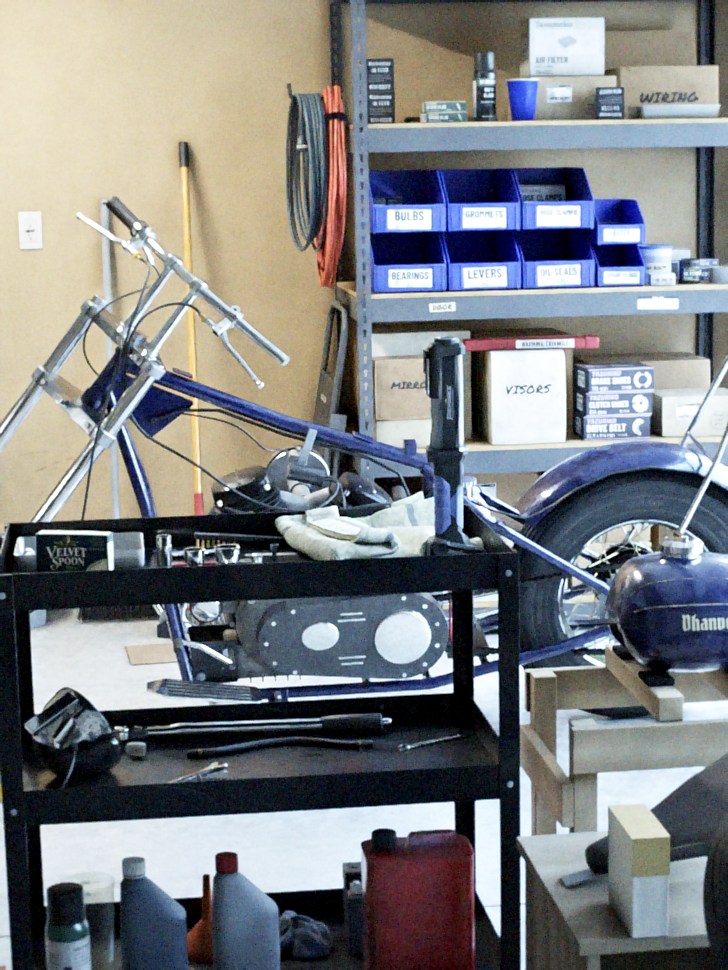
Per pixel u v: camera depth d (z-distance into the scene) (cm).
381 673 477.7
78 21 612.0
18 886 291.2
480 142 569.5
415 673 478.8
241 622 478.9
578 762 301.3
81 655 579.8
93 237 623.1
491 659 566.1
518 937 301.9
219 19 617.0
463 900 303.5
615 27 632.0
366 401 603.9
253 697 460.8
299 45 621.2
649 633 307.7
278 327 634.6
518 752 297.1
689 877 269.2
